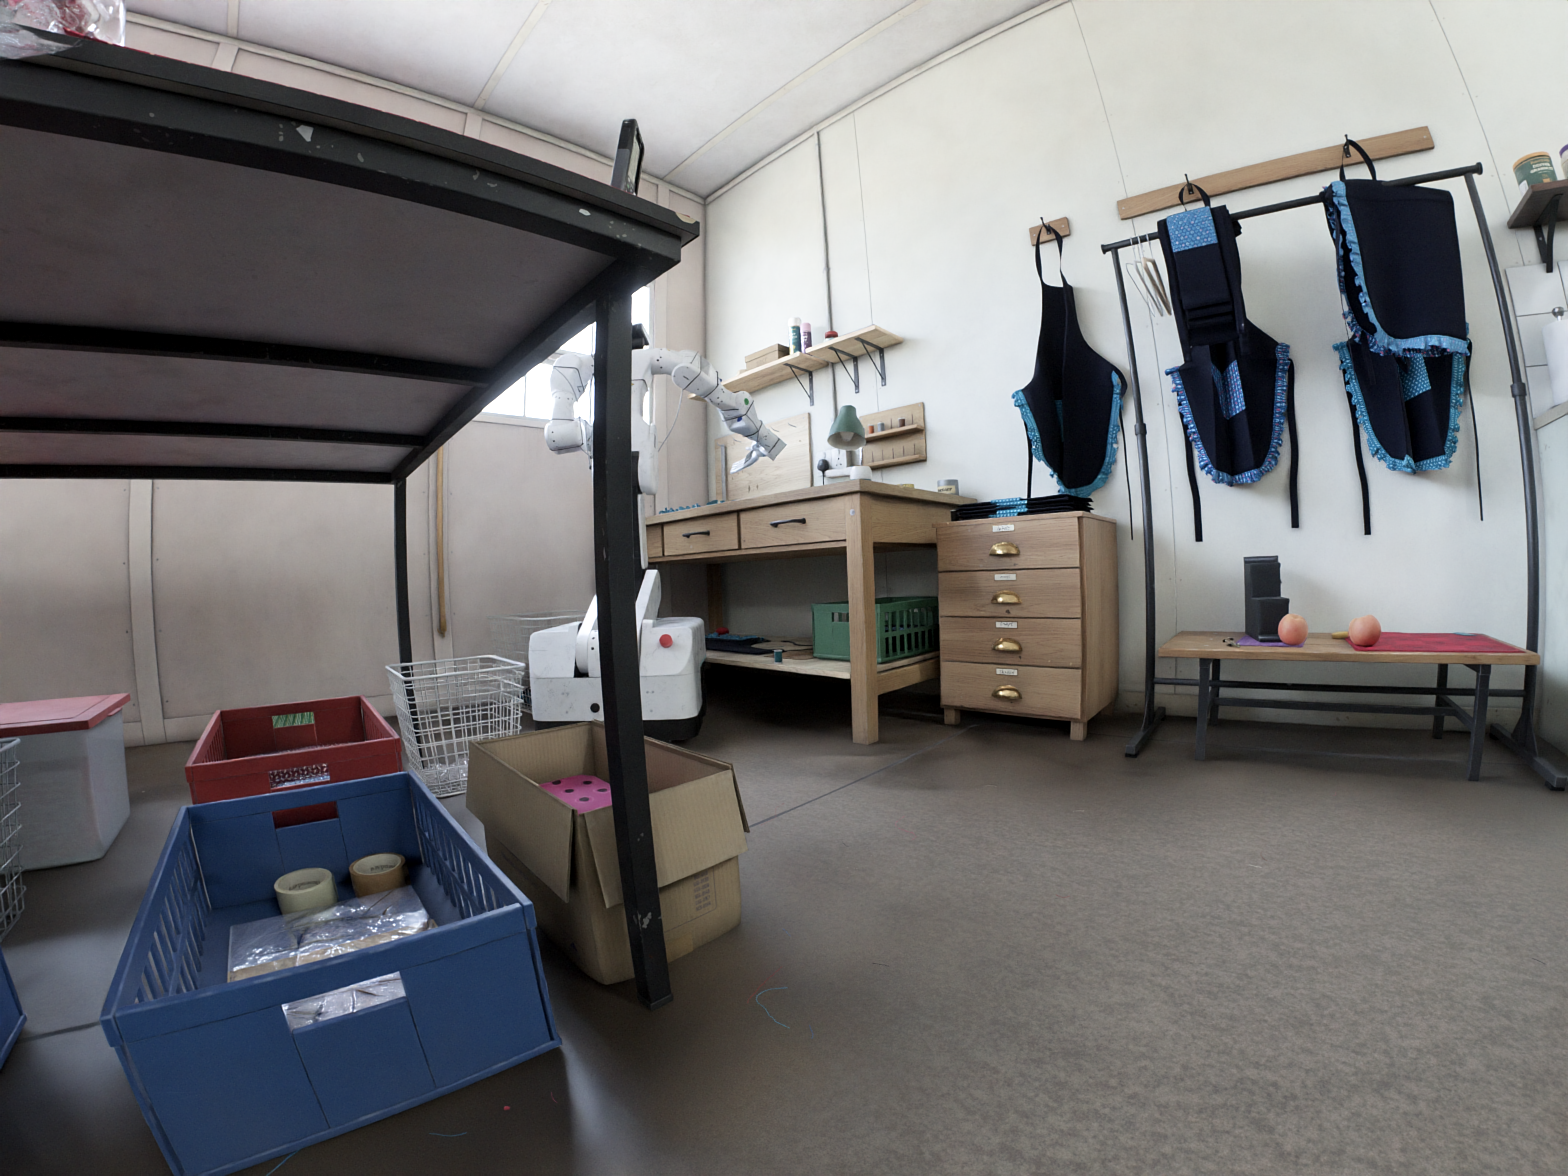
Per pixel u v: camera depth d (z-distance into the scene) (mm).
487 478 2507
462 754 1682
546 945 738
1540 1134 217
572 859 659
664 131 2700
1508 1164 210
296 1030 353
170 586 1566
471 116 2282
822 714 2195
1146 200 1690
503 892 562
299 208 391
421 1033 430
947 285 2306
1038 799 1227
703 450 3416
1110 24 1650
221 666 1697
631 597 621
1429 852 674
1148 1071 444
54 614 1258
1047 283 2007
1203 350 1619
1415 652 962
